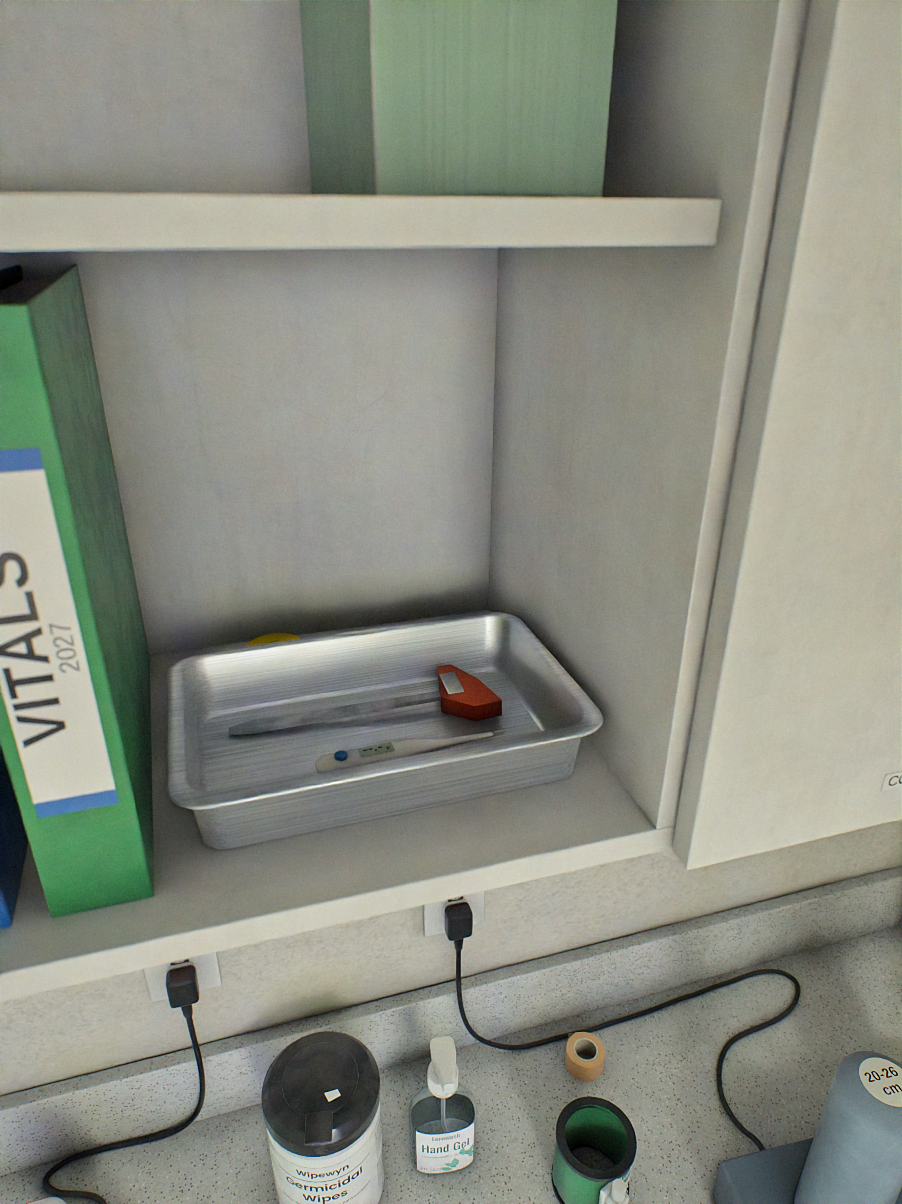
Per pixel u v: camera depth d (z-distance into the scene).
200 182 0.526
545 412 0.549
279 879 0.433
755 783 0.446
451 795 0.483
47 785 0.375
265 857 0.447
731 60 0.326
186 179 0.523
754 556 0.377
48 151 0.496
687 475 0.393
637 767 0.482
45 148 0.495
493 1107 0.906
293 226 0.299
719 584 0.396
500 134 0.355
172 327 0.557
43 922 0.406
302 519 0.643
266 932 0.415
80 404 0.416
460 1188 0.831
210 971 0.824
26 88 0.480
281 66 0.512
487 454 0.665
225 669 0.564
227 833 0.444
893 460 0.377
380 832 0.466
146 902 0.418
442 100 0.341
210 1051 0.860
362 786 0.457
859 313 0.338
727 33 0.326
